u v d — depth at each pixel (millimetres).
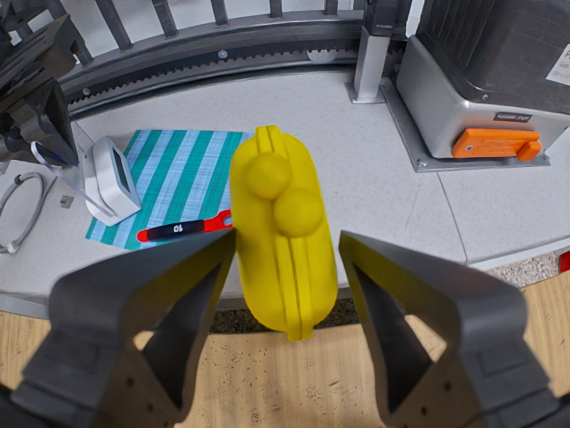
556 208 249
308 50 310
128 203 256
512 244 236
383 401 64
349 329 205
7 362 189
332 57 354
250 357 200
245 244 100
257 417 177
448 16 183
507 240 239
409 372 65
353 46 305
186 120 343
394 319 78
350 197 275
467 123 219
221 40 303
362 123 320
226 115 340
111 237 270
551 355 165
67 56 108
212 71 368
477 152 243
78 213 290
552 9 98
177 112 353
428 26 221
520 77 165
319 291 95
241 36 301
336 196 276
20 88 104
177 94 372
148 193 292
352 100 334
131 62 305
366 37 259
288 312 92
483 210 257
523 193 263
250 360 199
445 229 252
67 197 291
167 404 52
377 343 73
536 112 200
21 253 270
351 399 179
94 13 380
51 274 255
